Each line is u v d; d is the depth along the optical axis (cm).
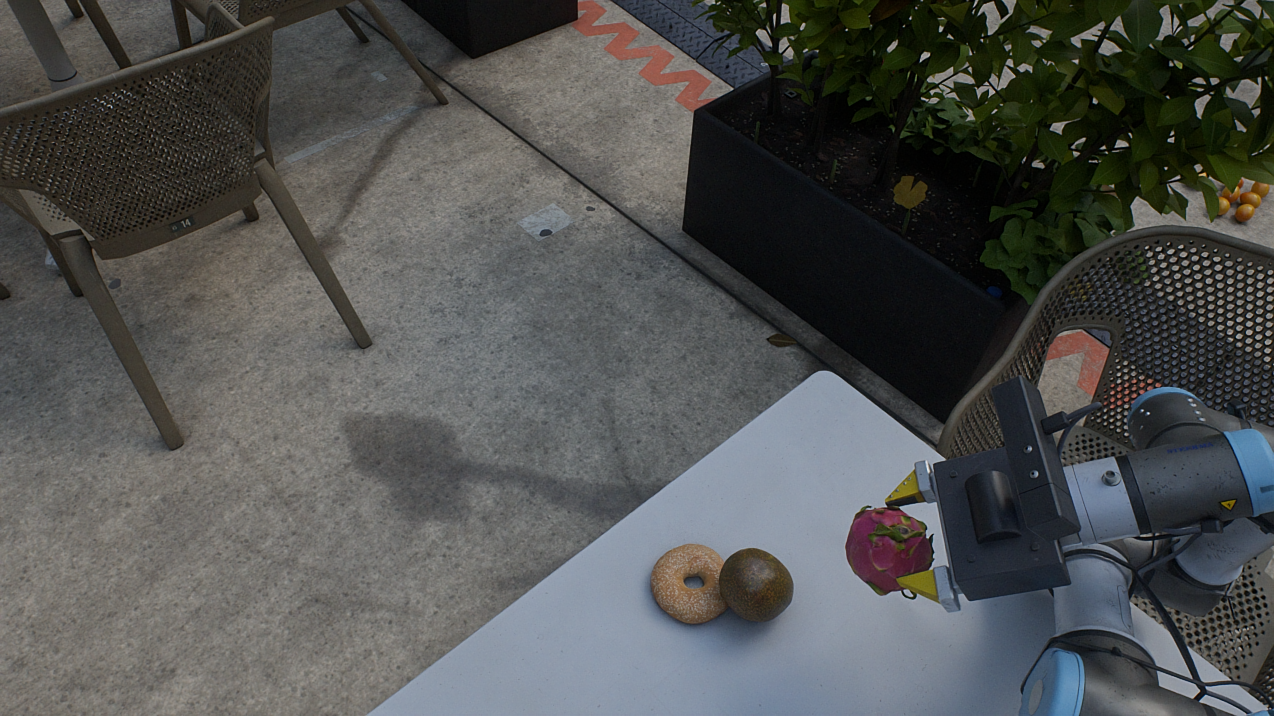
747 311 225.0
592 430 199.5
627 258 235.6
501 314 220.9
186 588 171.9
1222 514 65.0
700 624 93.7
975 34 162.7
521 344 214.9
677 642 92.4
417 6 306.7
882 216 196.6
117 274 224.4
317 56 290.6
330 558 177.0
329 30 300.9
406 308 221.0
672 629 93.3
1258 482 63.3
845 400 113.8
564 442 197.1
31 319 213.8
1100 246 130.9
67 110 139.8
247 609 169.6
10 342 209.0
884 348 206.2
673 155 264.8
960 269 186.8
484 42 291.8
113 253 171.5
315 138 263.0
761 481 105.4
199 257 229.4
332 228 238.5
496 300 223.9
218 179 174.2
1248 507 64.2
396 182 251.7
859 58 182.9
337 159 257.2
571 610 94.2
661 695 88.8
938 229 195.1
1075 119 153.6
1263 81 134.8
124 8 304.2
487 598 172.9
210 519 181.5
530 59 294.7
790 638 93.2
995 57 155.9
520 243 237.7
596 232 241.7
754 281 230.5
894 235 187.1
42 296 218.7
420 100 277.4
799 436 109.9
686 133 272.0
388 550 178.6
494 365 210.4
